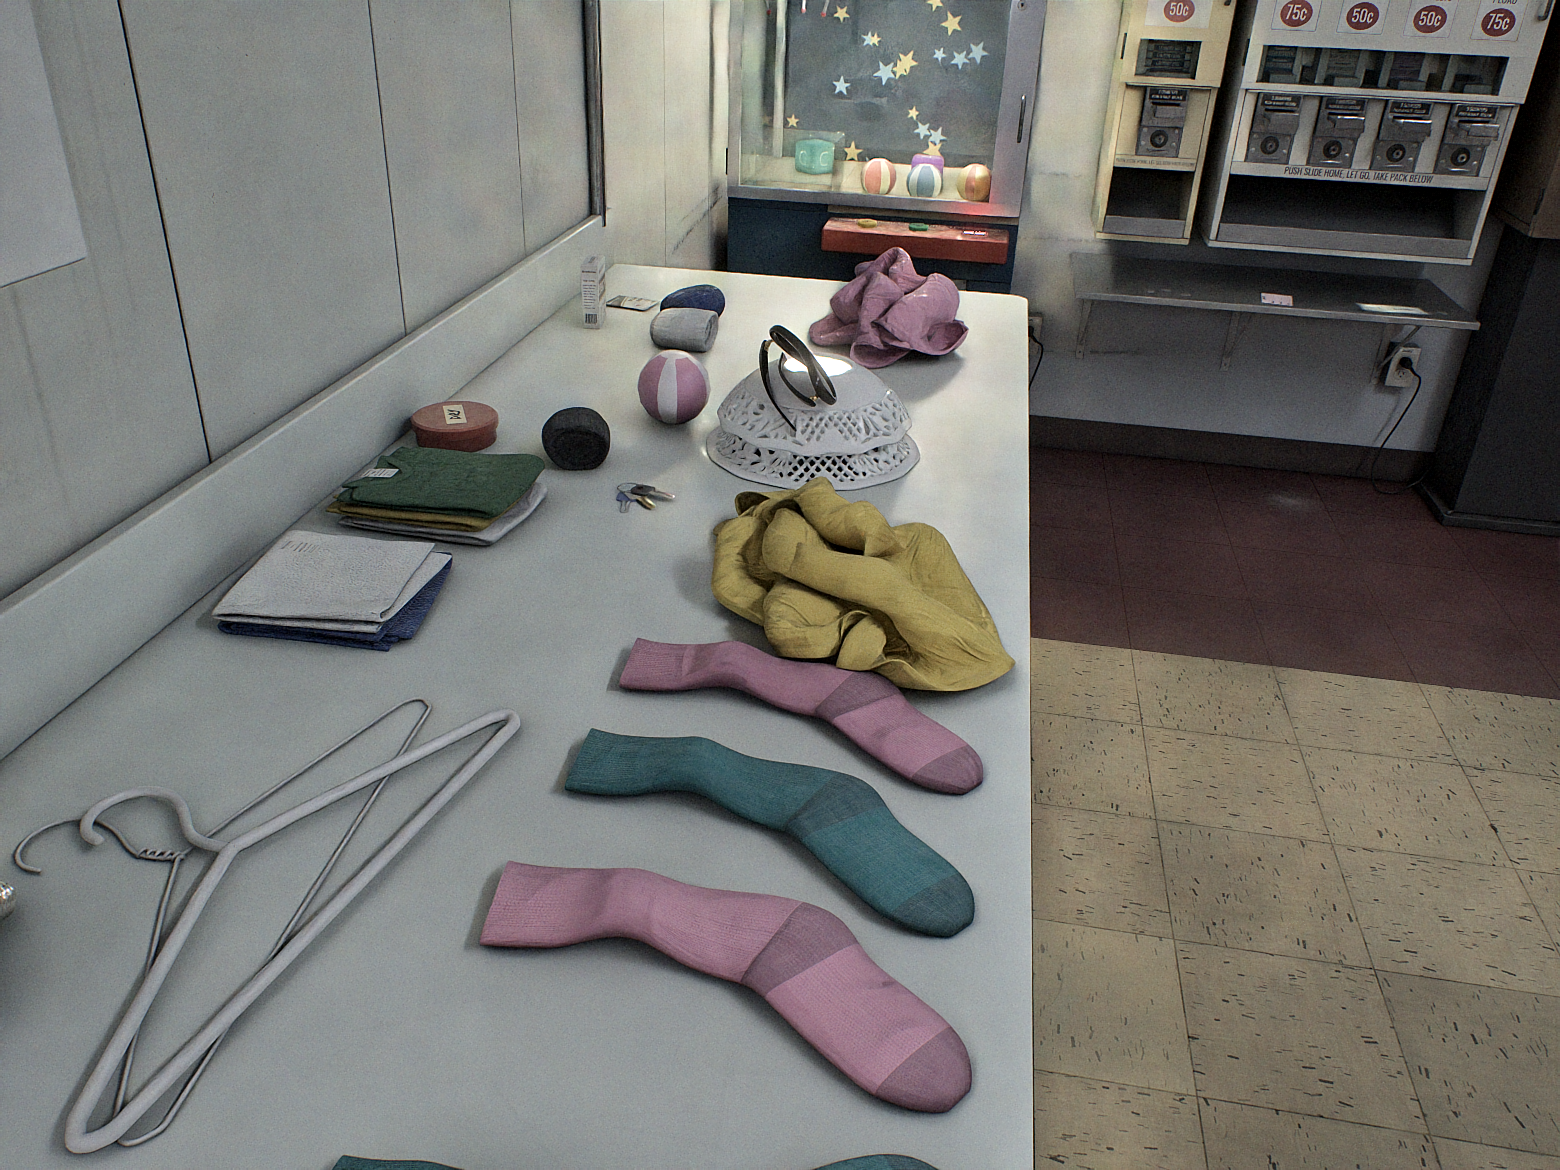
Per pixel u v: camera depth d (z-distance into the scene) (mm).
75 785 858
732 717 959
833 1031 672
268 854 803
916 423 1542
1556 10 2960
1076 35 3276
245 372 1156
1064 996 1848
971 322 1948
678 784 855
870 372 1421
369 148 1335
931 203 2877
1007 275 2943
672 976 722
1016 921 772
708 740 882
